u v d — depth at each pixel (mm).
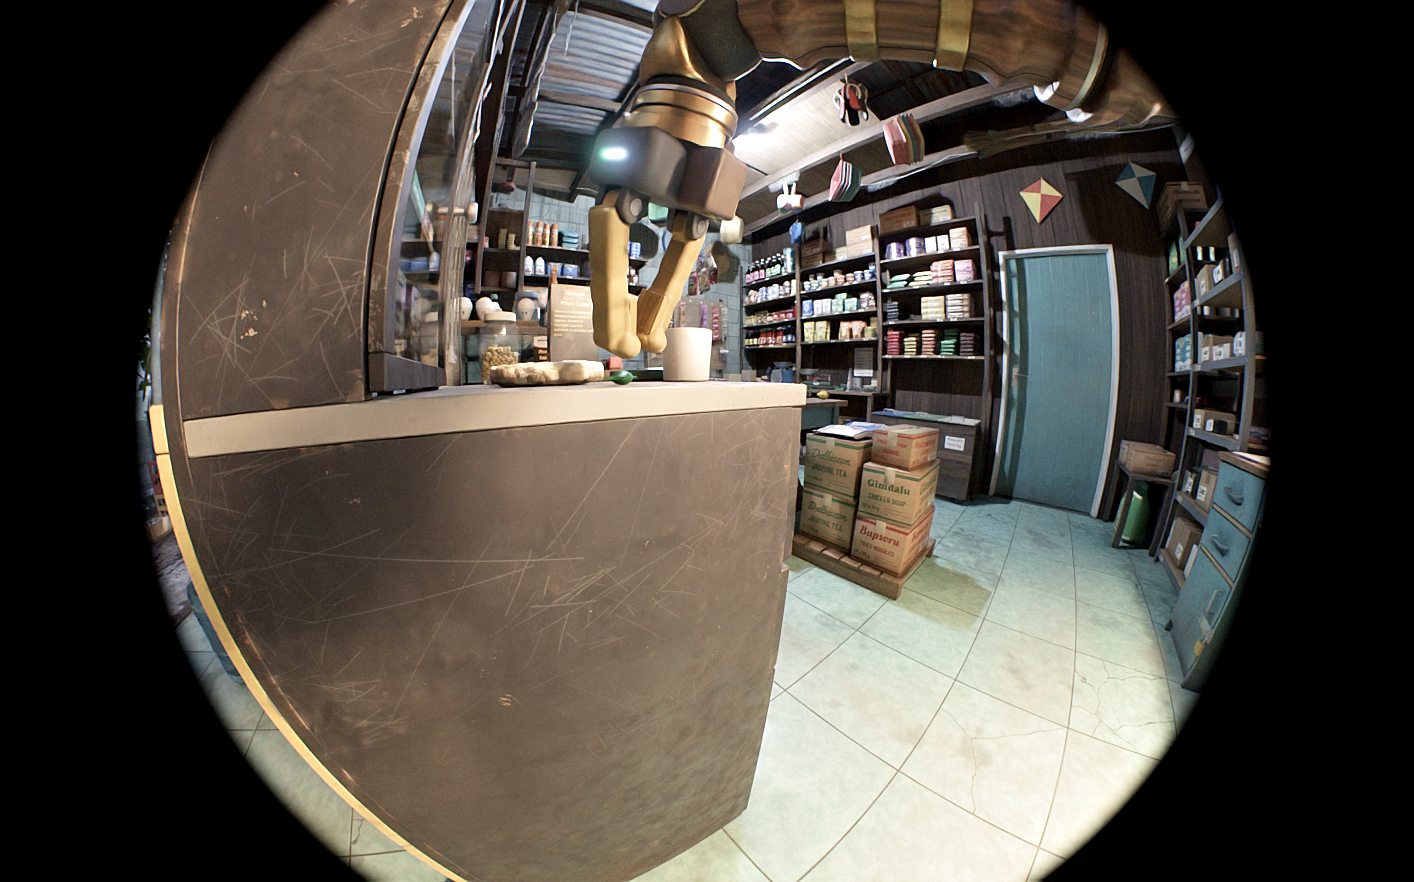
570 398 181
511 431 164
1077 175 1208
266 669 69
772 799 468
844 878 260
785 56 112
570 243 2730
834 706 719
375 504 122
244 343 71
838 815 404
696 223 198
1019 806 268
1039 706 496
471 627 154
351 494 114
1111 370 1374
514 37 733
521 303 992
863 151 2038
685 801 298
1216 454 622
